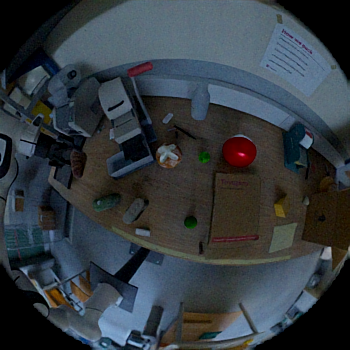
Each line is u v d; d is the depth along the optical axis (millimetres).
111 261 1087
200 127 437
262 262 261
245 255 283
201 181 383
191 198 372
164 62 341
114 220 377
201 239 331
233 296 751
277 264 780
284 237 269
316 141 269
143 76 404
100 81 467
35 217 884
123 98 293
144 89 455
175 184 390
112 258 1100
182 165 404
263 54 162
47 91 451
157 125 461
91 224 1252
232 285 832
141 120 368
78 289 544
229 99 386
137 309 788
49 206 1189
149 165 418
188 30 180
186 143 425
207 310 713
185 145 423
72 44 158
